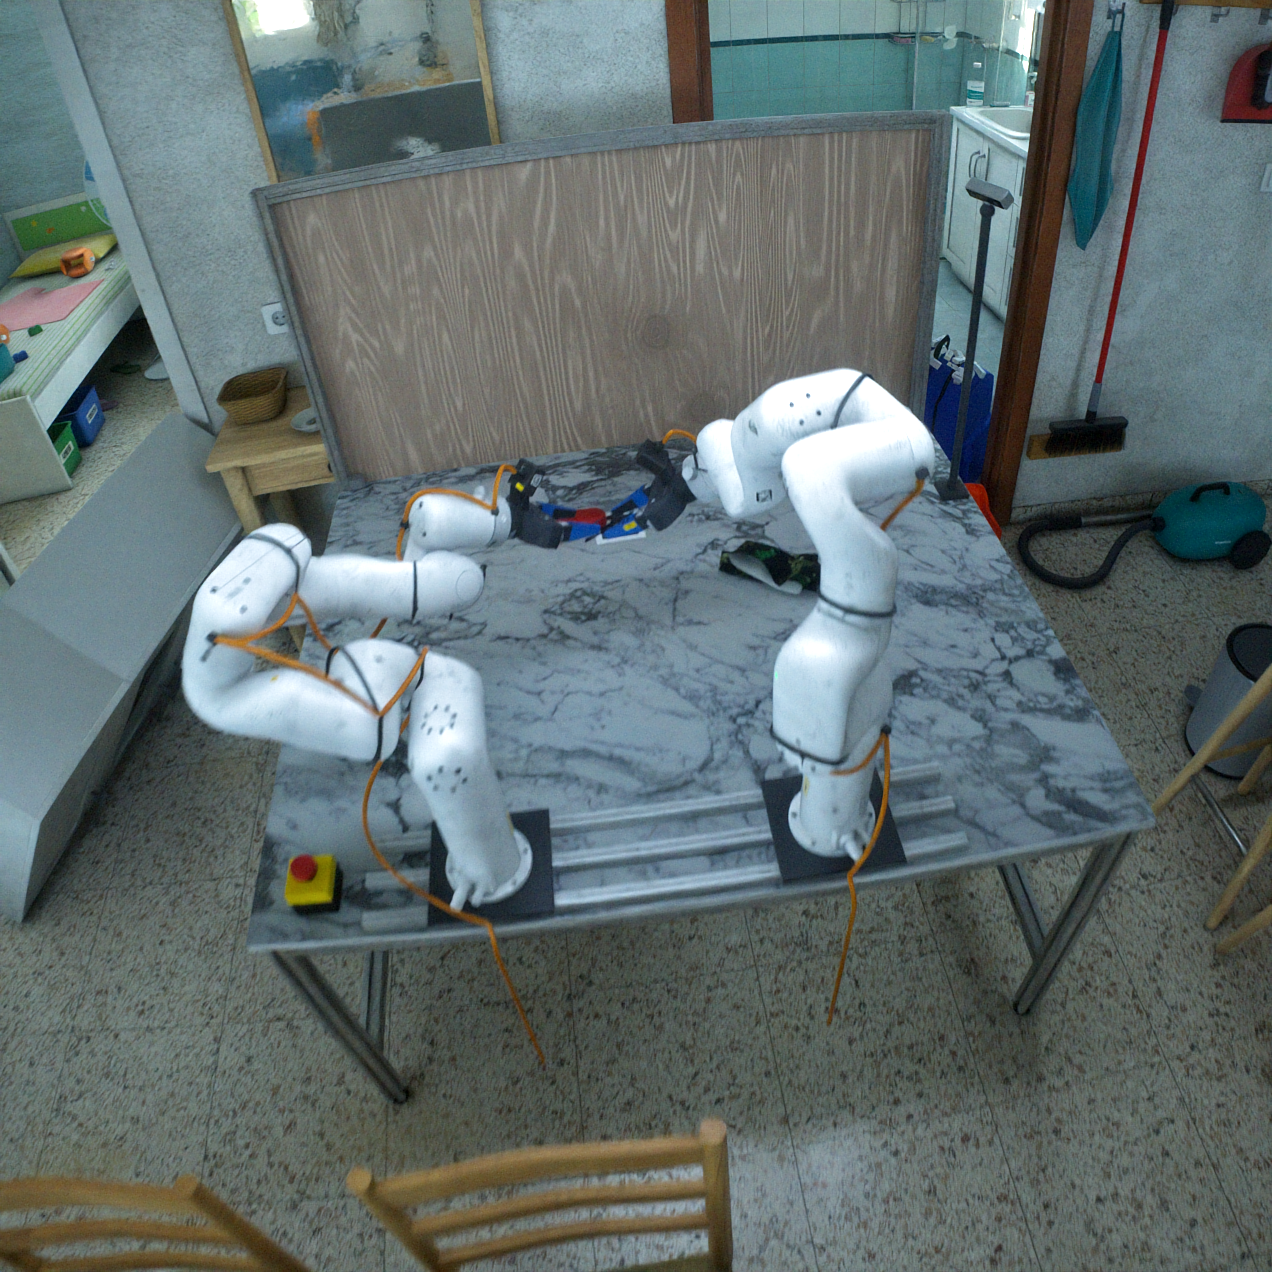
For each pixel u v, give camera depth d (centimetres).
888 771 115.5
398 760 150.7
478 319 187.9
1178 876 196.4
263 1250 94.7
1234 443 279.8
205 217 200.7
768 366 201.9
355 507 204.9
